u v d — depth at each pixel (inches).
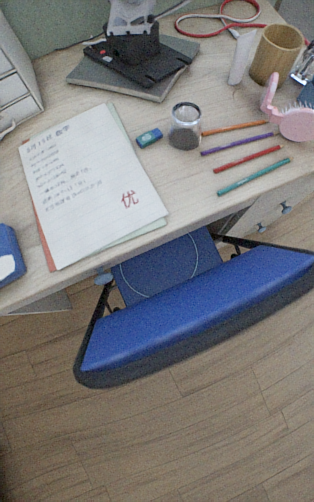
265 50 13.40
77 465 34.81
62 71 17.26
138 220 14.04
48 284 13.64
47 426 36.42
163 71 15.41
